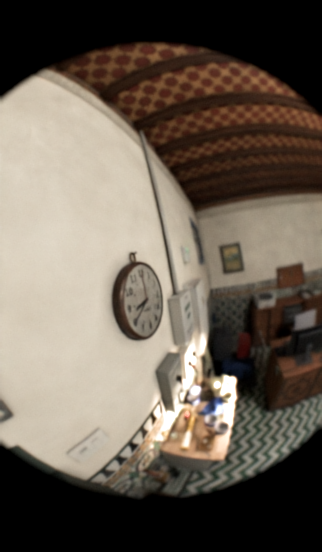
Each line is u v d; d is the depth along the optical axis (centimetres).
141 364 42.1
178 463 27.9
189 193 216.5
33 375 13.8
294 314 163.0
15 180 14.5
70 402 17.2
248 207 223.4
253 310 214.9
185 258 107.4
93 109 32.0
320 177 79.8
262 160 110.0
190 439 36.6
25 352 14.4
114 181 44.8
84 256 31.0
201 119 67.1
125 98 43.4
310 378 43.9
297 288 183.6
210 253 273.0
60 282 24.4
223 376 86.5
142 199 63.1
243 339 179.4
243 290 245.4
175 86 33.8
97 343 29.3
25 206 17.7
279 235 198.4
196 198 243.4
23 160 14.7
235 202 235.0
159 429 39.1
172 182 136.3
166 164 136.2
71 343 23.4
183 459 25.5
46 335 19.2
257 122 51.8
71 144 26.1
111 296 37.0
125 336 38.6
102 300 33.9
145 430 31.5
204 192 204.4
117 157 48.0
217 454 19.8
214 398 67.1
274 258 209.1
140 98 45.3
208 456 20.2
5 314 13.2
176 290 77.0
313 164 65.6
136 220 55.1
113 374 30.5
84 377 23.0
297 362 64.0
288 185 151.7
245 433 50.3
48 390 14.8
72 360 22.2
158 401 44.9
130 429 26.6
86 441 12.9
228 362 150.8
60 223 25.5
